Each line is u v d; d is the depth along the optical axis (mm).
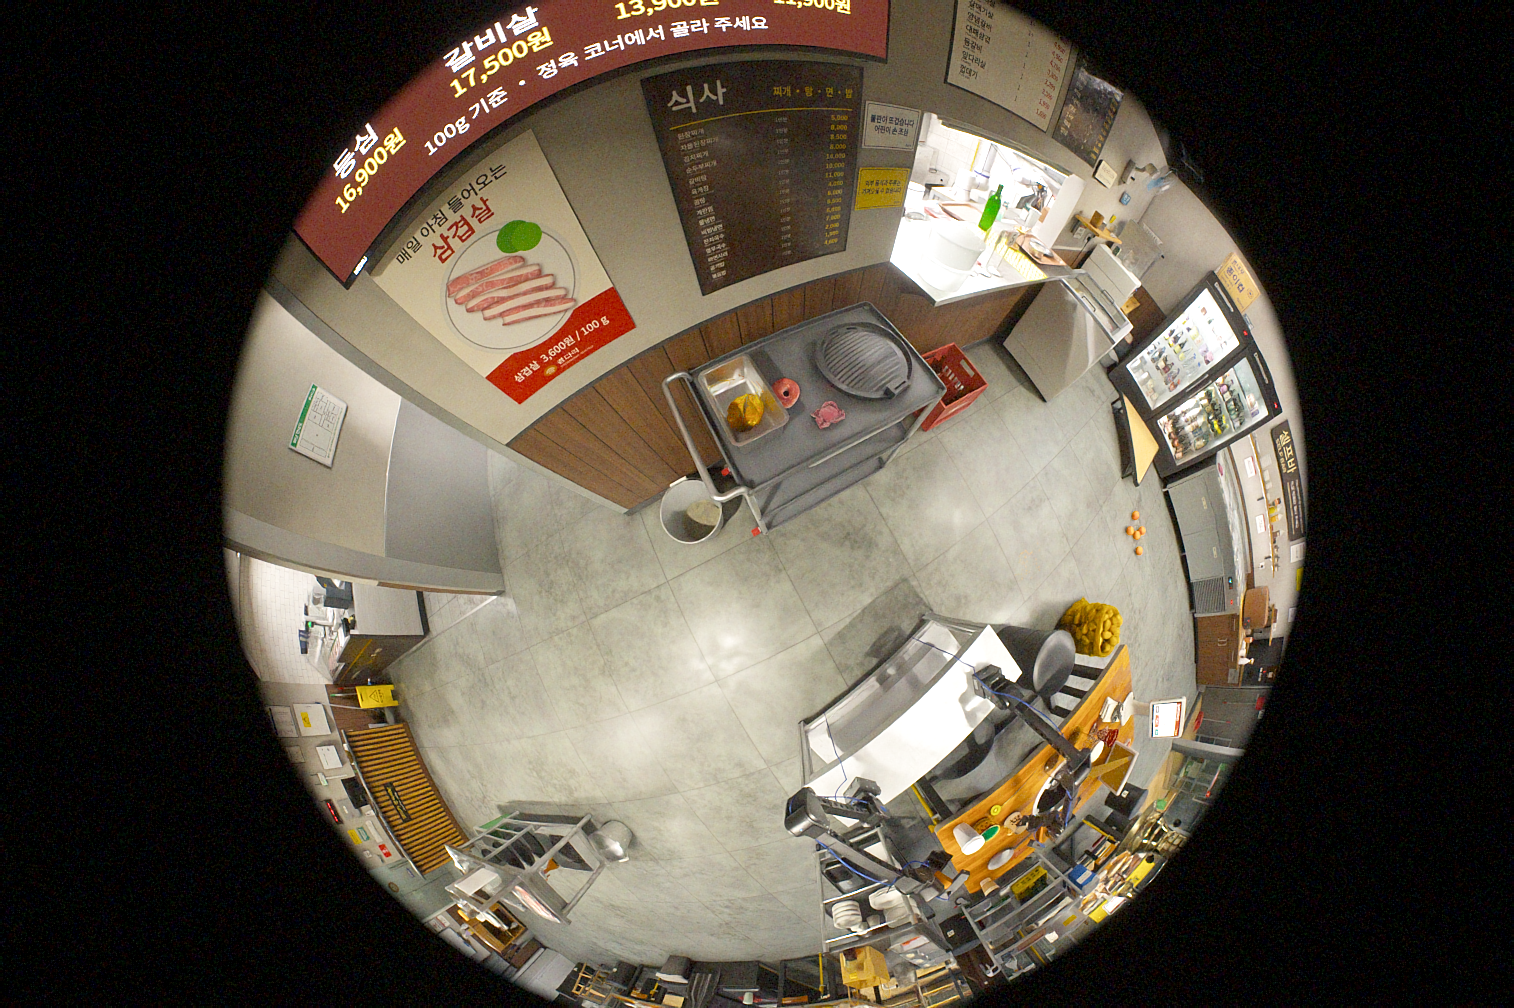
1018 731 1154
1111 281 928
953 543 1533
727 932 730
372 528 694
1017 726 1167
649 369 859
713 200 465
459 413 547
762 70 190
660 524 1682
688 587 1581
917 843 992
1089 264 1032
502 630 1560
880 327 907
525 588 1632
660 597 1576
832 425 851
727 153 366
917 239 879
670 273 602
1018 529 1511
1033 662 946
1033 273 833
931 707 823
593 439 993
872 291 964
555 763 1288
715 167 390
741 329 896
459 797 1044
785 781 1248
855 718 1125
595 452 1061
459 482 1537
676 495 1518
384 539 763
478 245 276
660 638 1516
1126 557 1325
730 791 1243
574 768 1284
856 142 391
